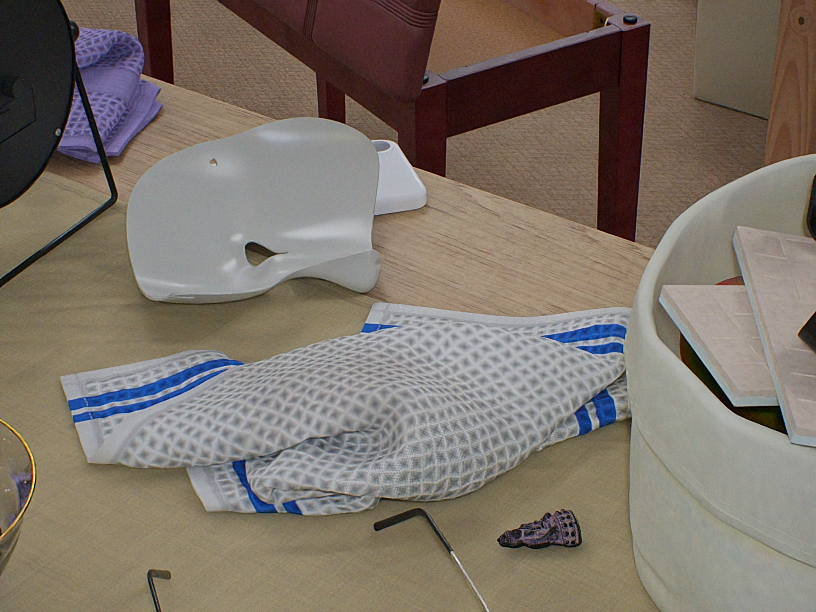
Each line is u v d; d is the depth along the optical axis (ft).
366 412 2.809
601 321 3.172
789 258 2.565
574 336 3.177
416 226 3.581
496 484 2.903
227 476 2.895
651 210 8.572
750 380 2.328
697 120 9.329
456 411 2.857
